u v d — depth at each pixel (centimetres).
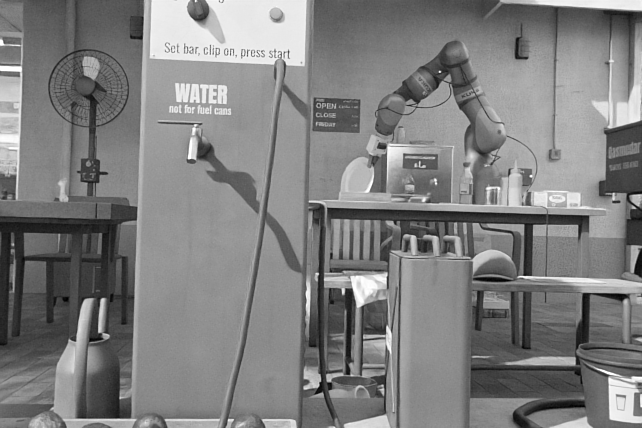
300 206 147.1
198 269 144.9
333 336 360.2
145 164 144.2
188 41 145.4
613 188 405.0
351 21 554.1
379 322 417.6
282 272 146.5
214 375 144.8
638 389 148.7
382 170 541.1
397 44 557.4
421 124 558.2
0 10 713.1
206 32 145.8
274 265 146.4
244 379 145.4
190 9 144.4
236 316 145.5
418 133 557.8
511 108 565.6
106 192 533.6
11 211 247.4
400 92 314.0
